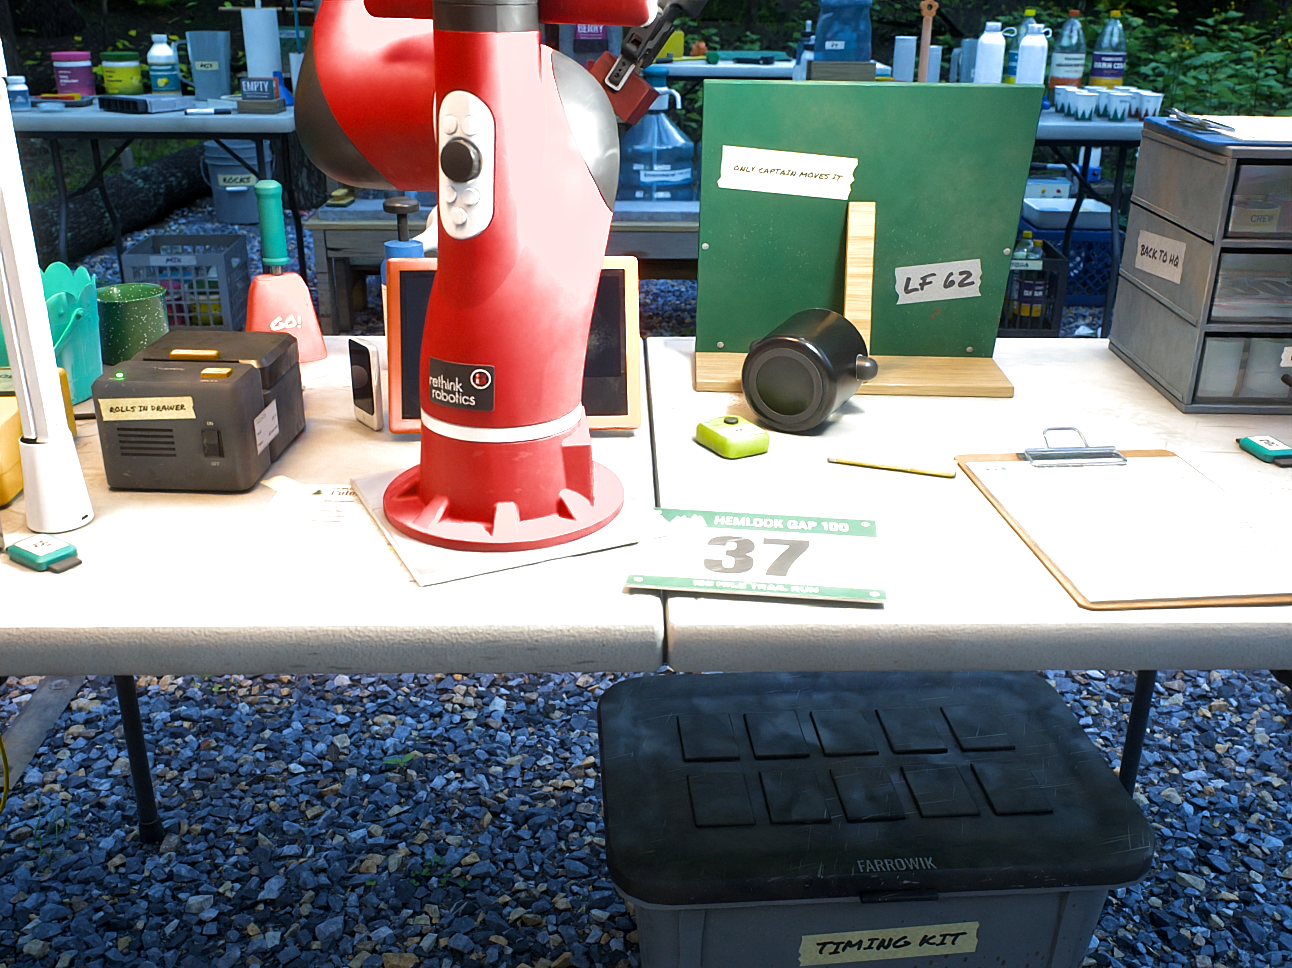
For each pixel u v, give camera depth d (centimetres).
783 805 140.6
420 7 97.6
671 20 153.9
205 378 110.1
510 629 91.7
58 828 184.2
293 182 627.7
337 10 107.2
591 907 170.5
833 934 137.3
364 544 103.1
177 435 110.3
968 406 137.2
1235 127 136.0
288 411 122.2
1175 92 589.4
